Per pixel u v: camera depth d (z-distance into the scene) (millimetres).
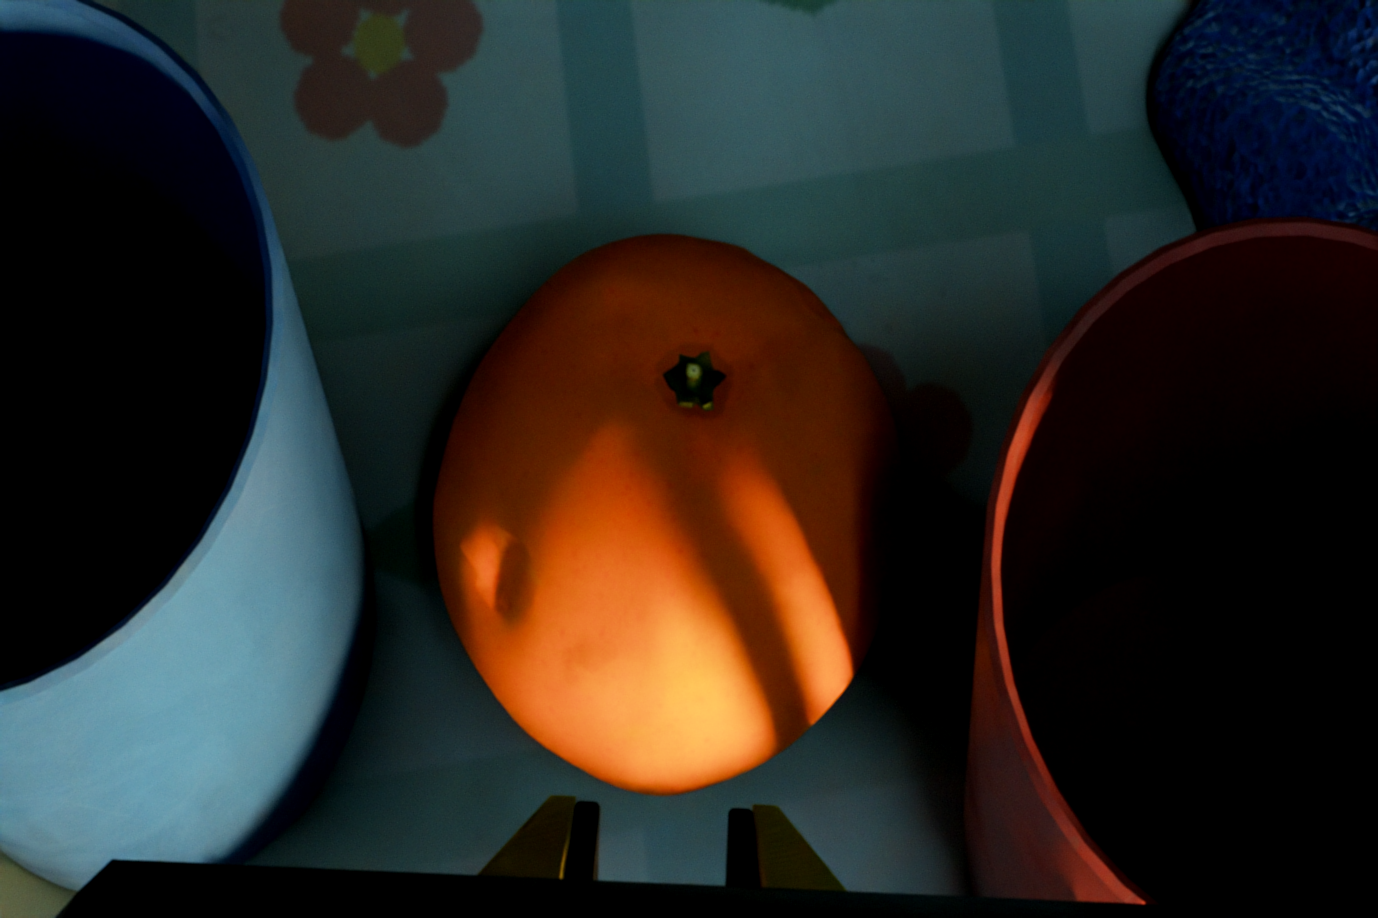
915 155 388
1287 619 365
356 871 57
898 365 378
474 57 391
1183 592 365
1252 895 353
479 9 393
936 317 381
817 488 325
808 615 325
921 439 375
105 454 367
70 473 366
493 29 392
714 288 334
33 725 275
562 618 319
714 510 319
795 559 322
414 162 386
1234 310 300
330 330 378
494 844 357
